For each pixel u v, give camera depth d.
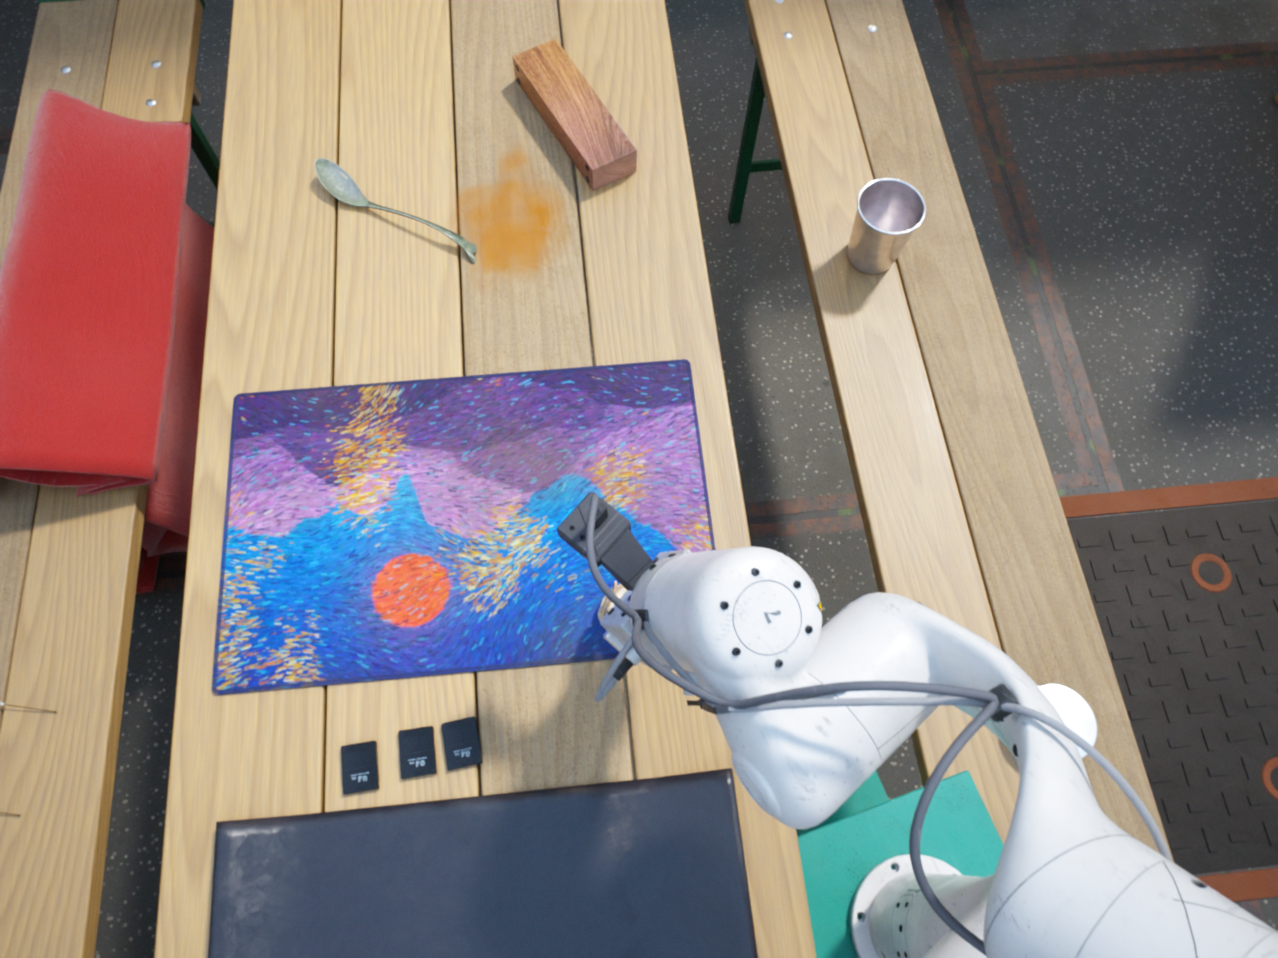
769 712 0.473
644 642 0.581
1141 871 0.367
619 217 0.948
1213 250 1.873
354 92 1.008
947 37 2.087
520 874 0.710
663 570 0.563
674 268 0.925
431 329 0.896
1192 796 1.470
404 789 0.735
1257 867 1.433
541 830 0.722
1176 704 1.525
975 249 1.300
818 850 0.866
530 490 0.830
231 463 0.837
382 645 0.776
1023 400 1.210
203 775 0.737
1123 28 2.103
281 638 0.777
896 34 1.454
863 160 1.358
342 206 0.950
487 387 0.869
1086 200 1.917
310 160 0.972
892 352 1.235
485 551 0.808
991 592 1.111
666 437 0.851
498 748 0.748
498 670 0.771
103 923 1.387
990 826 0.876
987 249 1.868
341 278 0.917
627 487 0.832
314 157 0.974
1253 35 2.100
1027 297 1.825
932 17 2.110
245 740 0.748
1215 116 2.007
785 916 0.703
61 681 1.059
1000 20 2.109
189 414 1.424
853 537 1.631
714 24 2.095
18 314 1.140
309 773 0.739
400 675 0.766
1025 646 1.086
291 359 0.881
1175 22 2.112
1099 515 1.652
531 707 0.760
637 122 0.996
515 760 0.744
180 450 1.369
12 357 1.115
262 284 0.913
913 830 0.423
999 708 0.438
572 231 0.941
